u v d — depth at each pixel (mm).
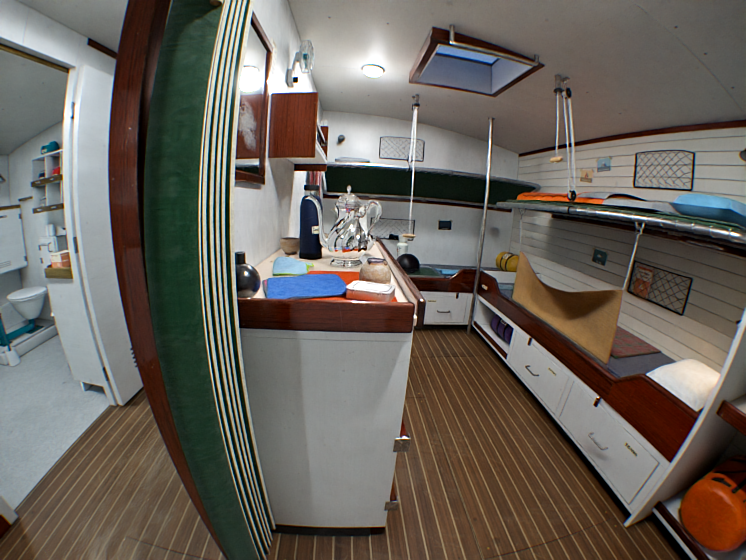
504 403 1656
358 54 1420
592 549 696
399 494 1062
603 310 1172
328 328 585
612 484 891
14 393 1112
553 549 742
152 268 351
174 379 399
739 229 519
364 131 2691
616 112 1228
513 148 2700
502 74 1440
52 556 460
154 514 797
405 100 2126
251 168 836
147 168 315
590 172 1810
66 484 756
